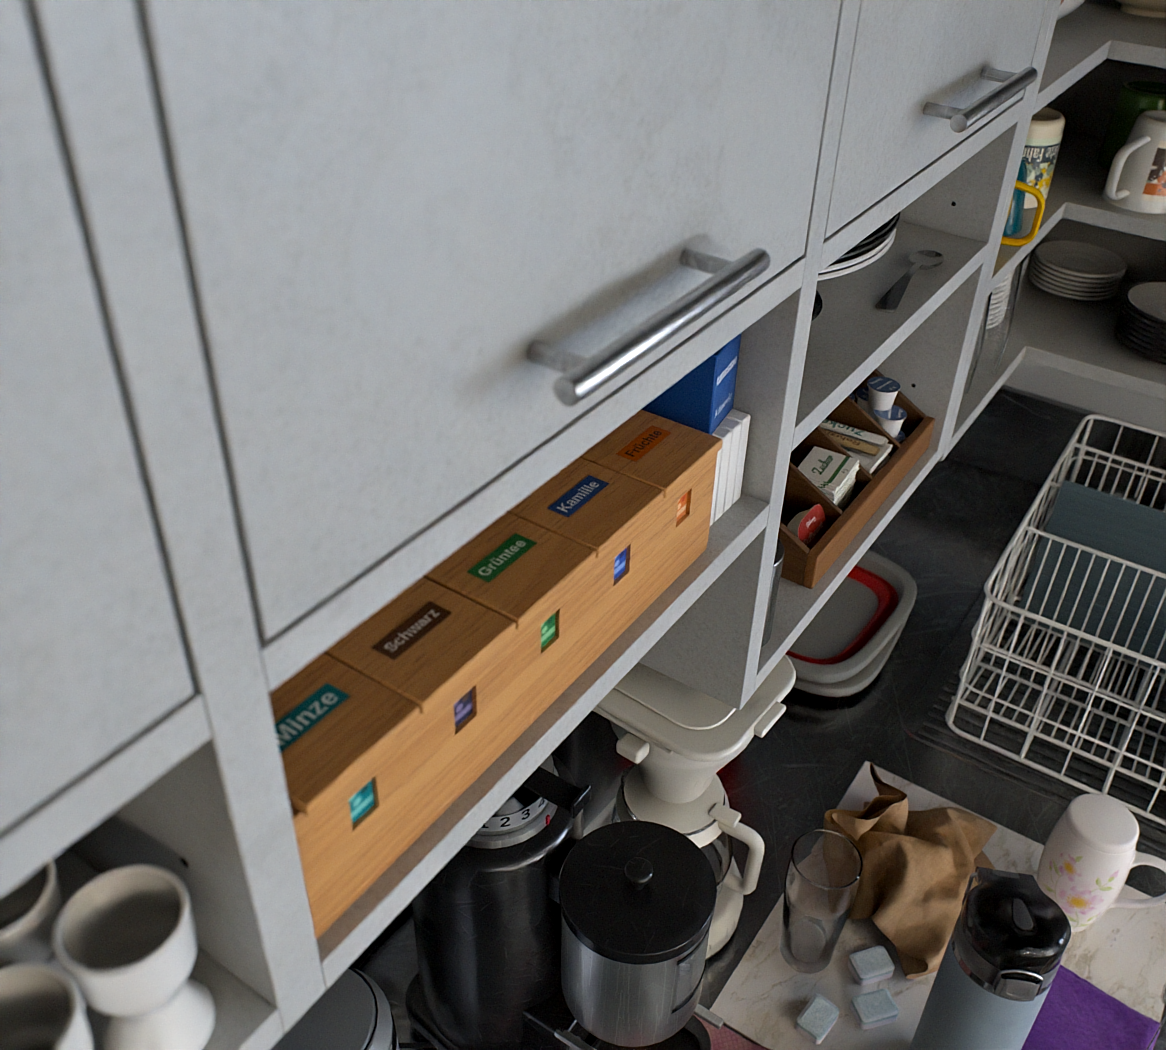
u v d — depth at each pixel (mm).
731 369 705
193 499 320
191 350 301
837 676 1351
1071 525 1425
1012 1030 871
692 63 473
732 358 700
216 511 330
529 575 551
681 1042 973
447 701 504
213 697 357
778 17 524
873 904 1124
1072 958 1100
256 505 344
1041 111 1259
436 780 521
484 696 532
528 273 424
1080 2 1174
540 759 588
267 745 389
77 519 290
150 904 432
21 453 270
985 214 1027
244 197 299
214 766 374
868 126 673
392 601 531
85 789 324
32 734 302
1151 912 1147
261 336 321
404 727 471
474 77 360
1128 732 1322
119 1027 426
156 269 283
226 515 334
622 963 780
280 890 426
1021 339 1413
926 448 1165
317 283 333
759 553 789
